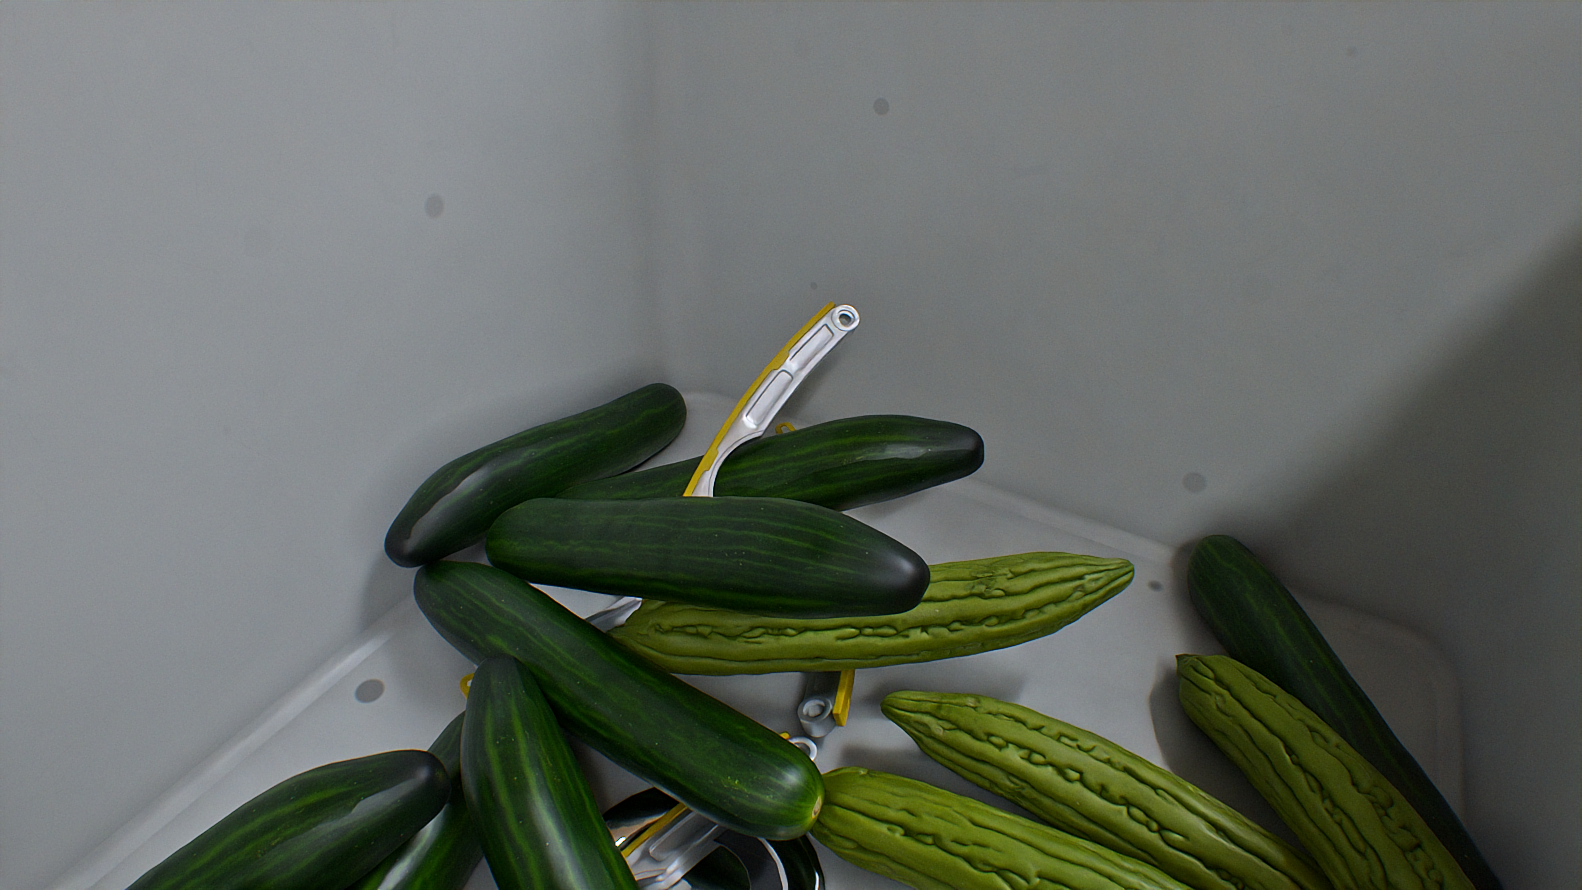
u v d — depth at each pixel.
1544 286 0.261
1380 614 0.350
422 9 0.303
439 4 0.309
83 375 0.232
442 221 0.341
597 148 0.408
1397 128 0.268
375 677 0.342
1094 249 0.354
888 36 0.358
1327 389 0.324
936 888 0.252
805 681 0.344
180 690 0.282
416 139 0.319
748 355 0.485
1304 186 0.295
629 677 0.286
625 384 0.476
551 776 0.246
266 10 0.251
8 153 0.198
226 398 0.278
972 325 0.402
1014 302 0.385
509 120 0.356
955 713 0.285
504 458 0.368
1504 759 0.256
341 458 0.327
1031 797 0.271
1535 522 0.288
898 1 0.348
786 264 0.443
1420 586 0.334
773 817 0.252
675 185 0.450
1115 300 0.359
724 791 0.255
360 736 0.317
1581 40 0.224
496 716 0.256
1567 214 0.247
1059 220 0.356
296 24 0.262
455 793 0.261
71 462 0.234
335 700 0.331
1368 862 0.210
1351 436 0.326
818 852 0.282
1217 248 0.325
